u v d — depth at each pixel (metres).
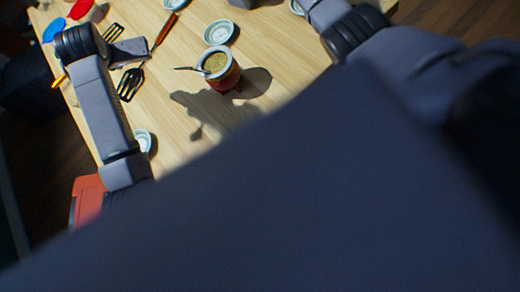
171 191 0.103
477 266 0.069
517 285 0.064
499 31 1.464
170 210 0.100
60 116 2.260
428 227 0.076
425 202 0.078
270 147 0.097
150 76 0.867
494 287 0.066
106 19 1.052
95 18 1.080
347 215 0.083
